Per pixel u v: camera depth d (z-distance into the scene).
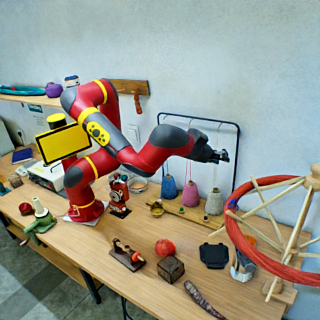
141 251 1.215
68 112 0.963
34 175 1.793
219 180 1.339
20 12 1.593
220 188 1.363
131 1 1.103
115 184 1.375
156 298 1.002
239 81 1.009
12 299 2.001
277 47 0.860
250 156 1.155
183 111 1.253
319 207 1.067
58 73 1.688
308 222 1.137
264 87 0.961
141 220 1.394
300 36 0.799
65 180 1.260
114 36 1.261
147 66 1.240
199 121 1.227
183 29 1.034
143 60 1.235
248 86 0.998
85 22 1.323
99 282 1.828
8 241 2.582
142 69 1.268
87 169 1.227
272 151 1.077
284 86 0.914
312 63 0.819
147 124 1.445
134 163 0.829
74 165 1.240
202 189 1.448
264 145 1.086
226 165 1.263
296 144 0.997
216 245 1.170
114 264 1.173
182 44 1.072
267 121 1.024
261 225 1.238
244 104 1.047
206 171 1.362
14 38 1.783
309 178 0.633
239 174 1.243
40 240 1.469
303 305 1.420
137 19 1.135
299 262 1.031
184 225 1.317
